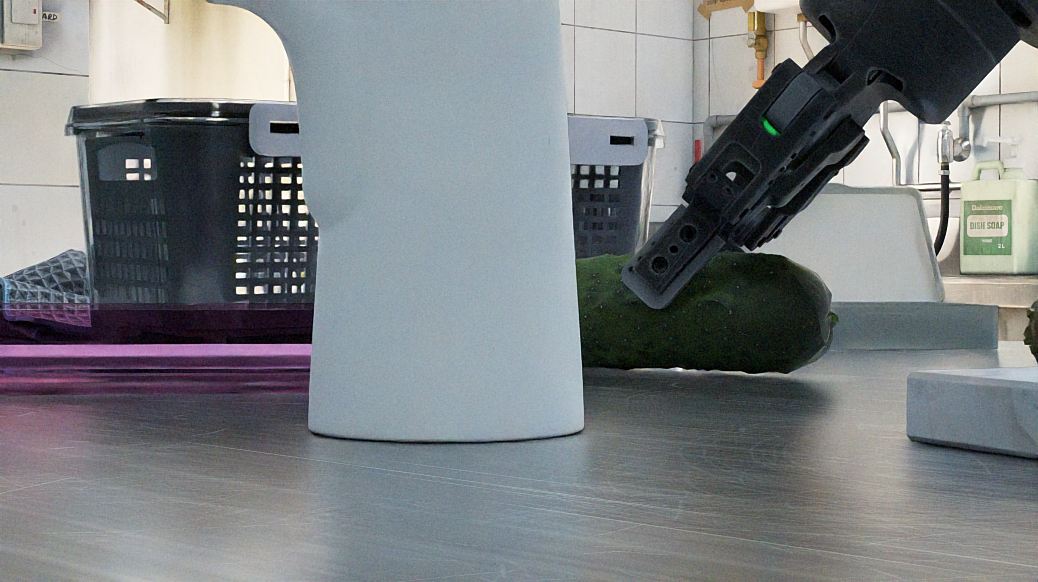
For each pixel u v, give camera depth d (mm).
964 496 344
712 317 686
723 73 4292
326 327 460
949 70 675
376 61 451
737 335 683
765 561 269
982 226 3572
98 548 280
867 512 322
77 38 3255
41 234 3212
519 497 342
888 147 3882
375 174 450
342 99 452
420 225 445
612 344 713
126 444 440
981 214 3574
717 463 400
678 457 412
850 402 575
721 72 4297
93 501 335
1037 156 3673
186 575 256
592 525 306
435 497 342
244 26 6582
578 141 934
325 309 461
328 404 457
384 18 451
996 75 3742
